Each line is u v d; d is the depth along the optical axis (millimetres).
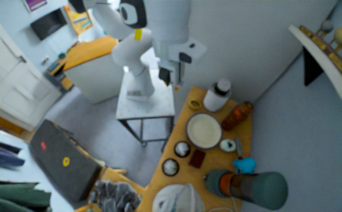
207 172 464
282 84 440
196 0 367
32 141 764
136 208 686
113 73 1419
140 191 760
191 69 690
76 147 853
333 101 168
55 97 1656
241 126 592
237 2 312
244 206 377
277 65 421
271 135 426
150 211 369
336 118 151
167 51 222
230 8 342
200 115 604
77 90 1833
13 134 1188
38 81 1254
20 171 428
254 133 574
